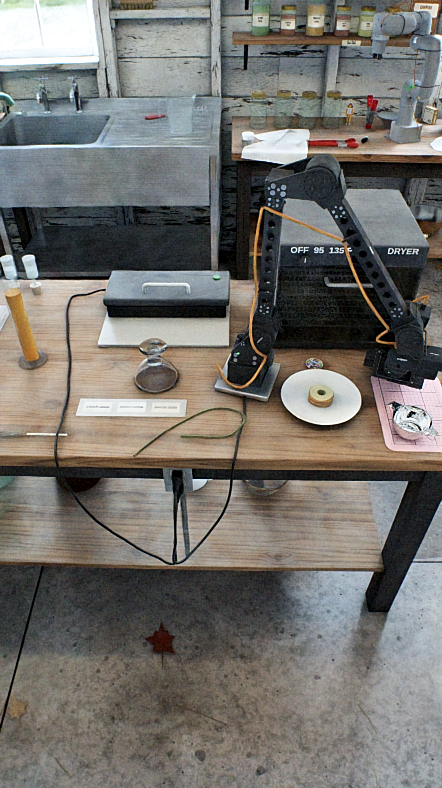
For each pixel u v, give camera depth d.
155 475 1.347
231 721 1.581
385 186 3.387
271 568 1.648
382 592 1.723
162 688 1.650
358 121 2.945
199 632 1.778
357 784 1.456
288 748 1.526
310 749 1.523
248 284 1.766
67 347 1.535
